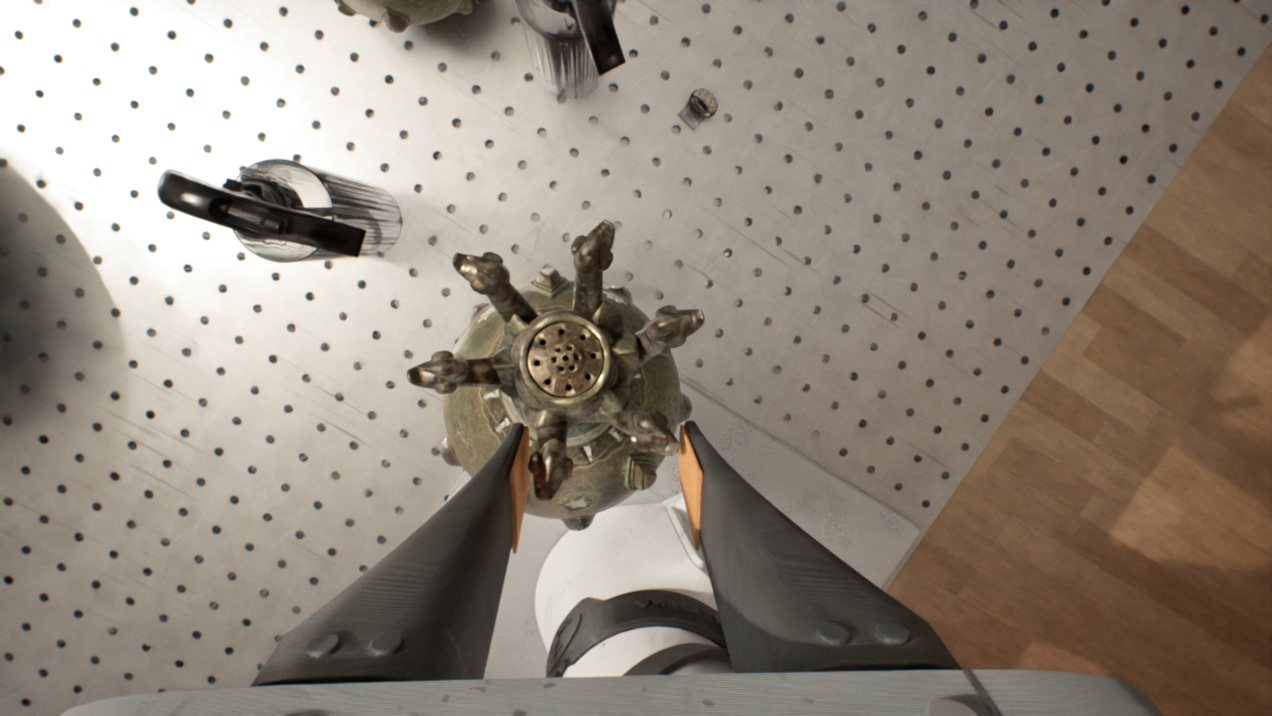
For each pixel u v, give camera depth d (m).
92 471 0.519
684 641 0.383
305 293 0.510
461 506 0.147
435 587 0.117
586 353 0.200
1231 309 1.439
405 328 0.518
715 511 0.154
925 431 0.552
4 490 0.517
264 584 0.537
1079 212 0.535
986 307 0.541
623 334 0.207
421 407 0.526
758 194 0.519
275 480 0.527
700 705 0.083
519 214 0.511
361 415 0.524
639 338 0.206
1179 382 1.454
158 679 0.543
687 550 0.461
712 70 0.506
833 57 0.509
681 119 0.509
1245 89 1.380
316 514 0.532
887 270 0.535
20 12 0.475
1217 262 1.424
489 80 0.498
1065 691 0.086
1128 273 1.416
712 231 0.521
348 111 0.495
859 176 0.522
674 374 0.308
